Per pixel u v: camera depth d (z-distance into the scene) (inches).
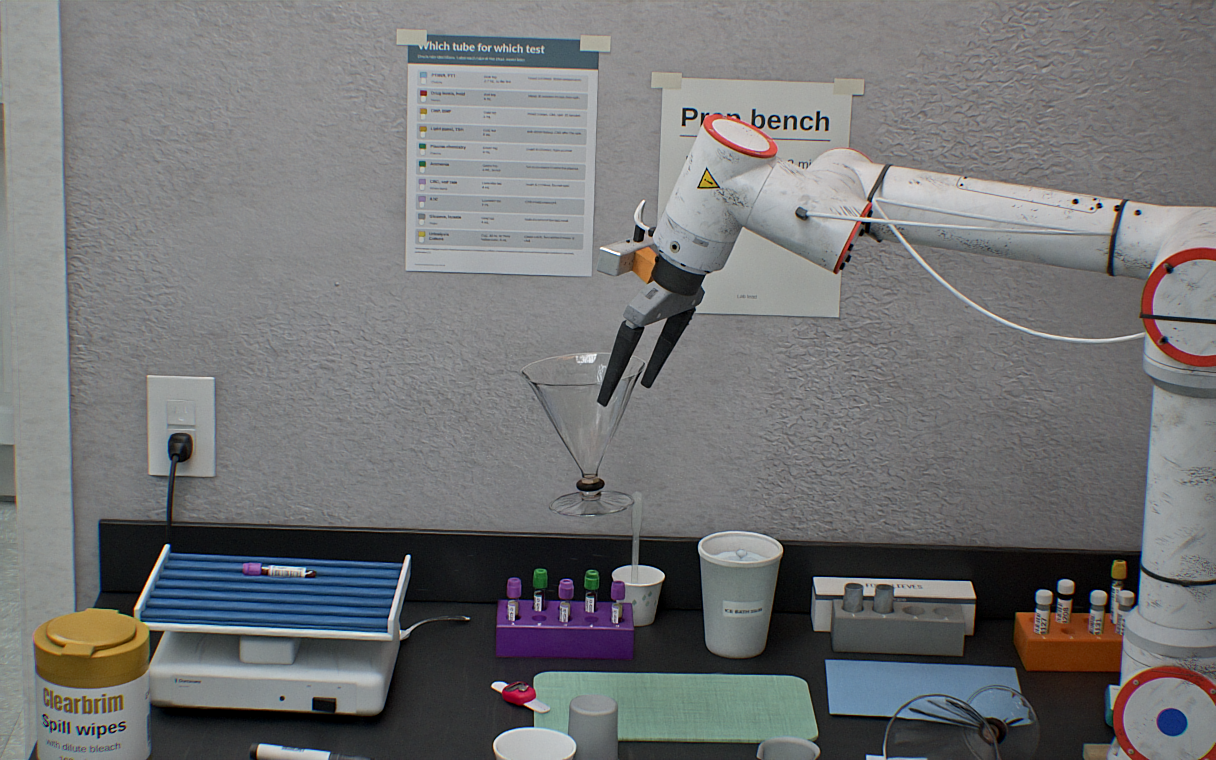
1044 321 137.13
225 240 135.87
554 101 133.74
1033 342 137.45
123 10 132.45
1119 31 132.77
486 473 139.51
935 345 137.50
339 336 137.34
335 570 131.87
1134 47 133.00
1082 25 132.68
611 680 132.68
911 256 136.12
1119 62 133.22
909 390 138.20
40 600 141.06
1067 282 136.53
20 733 208.40
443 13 132.50
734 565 133.80
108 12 132.48
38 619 141.37
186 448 137.64
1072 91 133.65
